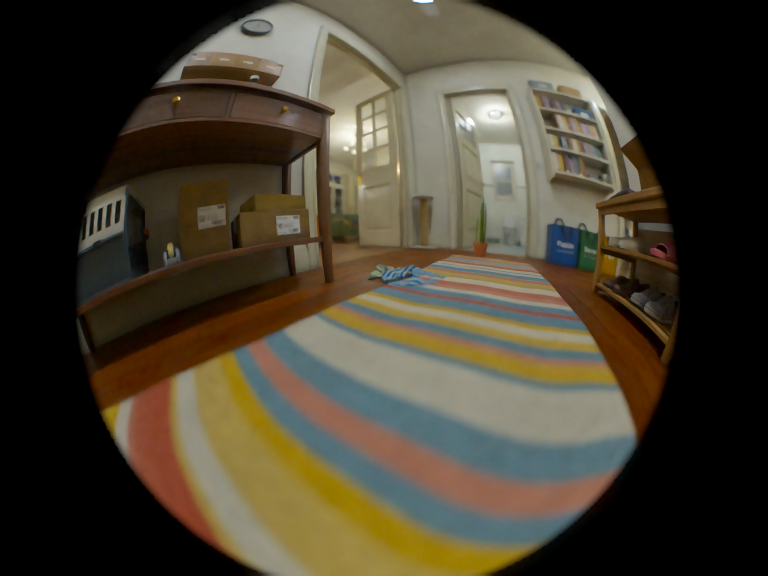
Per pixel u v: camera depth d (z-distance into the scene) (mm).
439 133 1725
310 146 654
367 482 105
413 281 676
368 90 1957
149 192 265
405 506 80
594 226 956
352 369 266
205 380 192
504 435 128
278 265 930
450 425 160
